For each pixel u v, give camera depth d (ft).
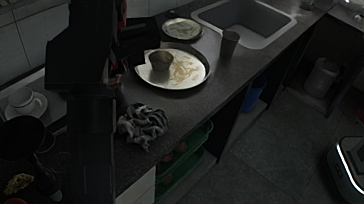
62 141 2.227
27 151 1.214
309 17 4.900
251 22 5.312
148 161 2.216
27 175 1.872
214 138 4.992
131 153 2.248
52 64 0.740
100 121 0.782
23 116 1.360
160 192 4.553
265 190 5.096
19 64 2.670
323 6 5.553
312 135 6.306
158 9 4.039
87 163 0.781
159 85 2.888
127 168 2.142
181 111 2.668
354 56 7.066
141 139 2.250
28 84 2.639
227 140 4.769
